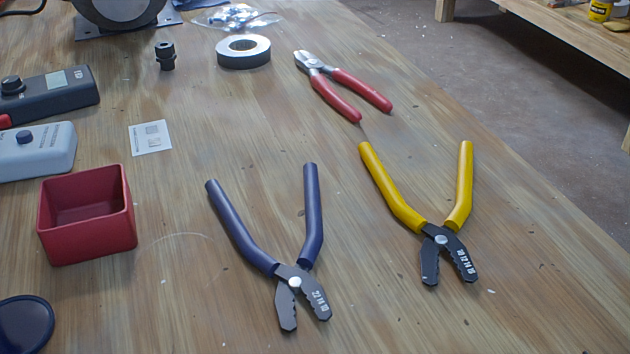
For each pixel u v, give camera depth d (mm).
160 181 493
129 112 597
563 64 2696
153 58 712
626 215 1759
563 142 2120
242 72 671
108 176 453
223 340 352
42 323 358
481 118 2277
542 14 2261
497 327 356
